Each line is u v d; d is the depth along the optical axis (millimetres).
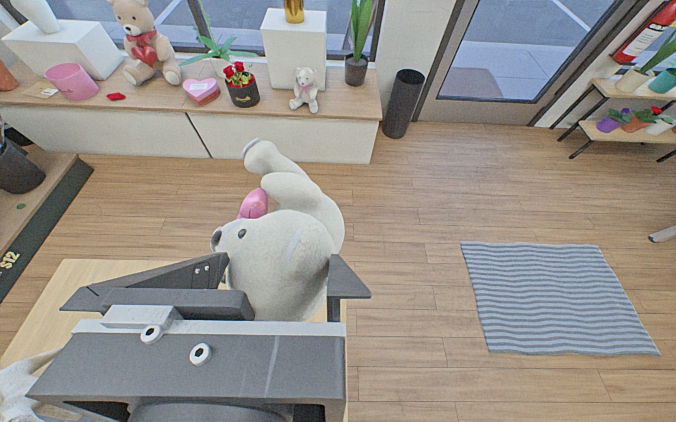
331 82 1622
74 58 1408
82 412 89
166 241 1450
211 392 74
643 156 2026
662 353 1249
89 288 100
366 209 1631
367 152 1736
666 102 1955
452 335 1250
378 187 1733
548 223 1635
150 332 84
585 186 1823
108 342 84
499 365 1189
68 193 1537
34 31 1383
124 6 1254
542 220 1646
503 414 1090
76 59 1413
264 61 1722
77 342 84
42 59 1415
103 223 1493
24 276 1310
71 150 1748
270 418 83
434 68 1724
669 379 1189
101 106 1405
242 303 94
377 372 1152
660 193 1820
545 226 1622
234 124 1533
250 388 75
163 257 1398
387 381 1135
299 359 81
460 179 1806
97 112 1465
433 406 1094
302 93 1408
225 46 1546
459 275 1419
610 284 1423
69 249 1398
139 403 79
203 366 79
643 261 1518
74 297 97
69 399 76
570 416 1096
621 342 1262
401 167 1843
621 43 1588
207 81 1455
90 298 97
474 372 1169
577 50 1644
